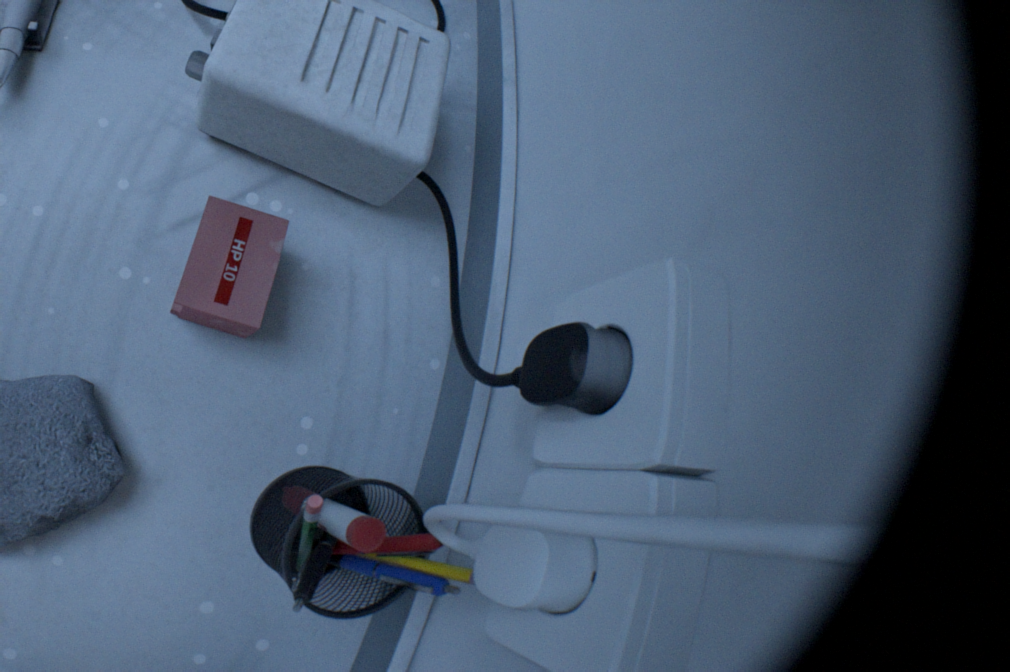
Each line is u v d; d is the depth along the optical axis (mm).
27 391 331
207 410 357
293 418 355
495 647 184
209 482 336
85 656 277
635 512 124
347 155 369
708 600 97
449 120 458
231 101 377
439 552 268
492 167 400
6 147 435
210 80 369
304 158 397
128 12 493
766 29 152
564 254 291
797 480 88
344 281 397
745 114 161
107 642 282
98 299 388
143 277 396
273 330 382
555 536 141
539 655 126
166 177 428
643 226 221
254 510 321
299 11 384
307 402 360
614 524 86
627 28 270
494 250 357
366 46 373
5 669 268
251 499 330
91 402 337
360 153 360
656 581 105
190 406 358
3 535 291
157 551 314
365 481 251
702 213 179
